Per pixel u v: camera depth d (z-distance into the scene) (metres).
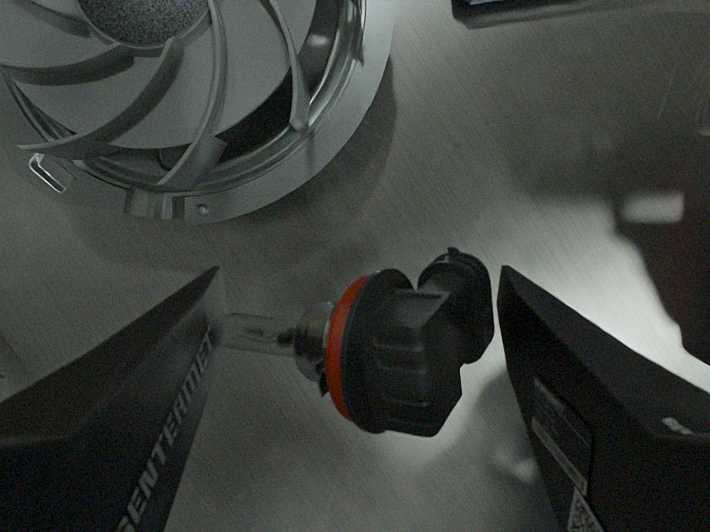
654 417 0.076
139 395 0.089
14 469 0.063
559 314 0.103
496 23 0.277
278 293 0.289
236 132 0.286
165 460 0.100
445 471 0.290
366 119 0.283
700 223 0.277
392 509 0.292
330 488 0.293
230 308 0.291
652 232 0.279
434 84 0.280
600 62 0.276
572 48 0.276
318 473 0.293
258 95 0.208
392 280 0.116
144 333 0.097
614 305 0.281
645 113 0.276
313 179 0.285
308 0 0.206
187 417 0.108
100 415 0.079
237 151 0.287
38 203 0.293
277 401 0.292
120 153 0.238
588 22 0.275
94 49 0.212
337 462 0.292
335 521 0.294
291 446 0.293
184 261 0.291
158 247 0.291
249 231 0.288
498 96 0.279
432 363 0.103
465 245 0.283
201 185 0.243
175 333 0.100
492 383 0.286
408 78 0.281
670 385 0.082
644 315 0.281
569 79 0.277
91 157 0.234
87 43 0.212
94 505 0.079
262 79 0.208
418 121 0.281
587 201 0.279
